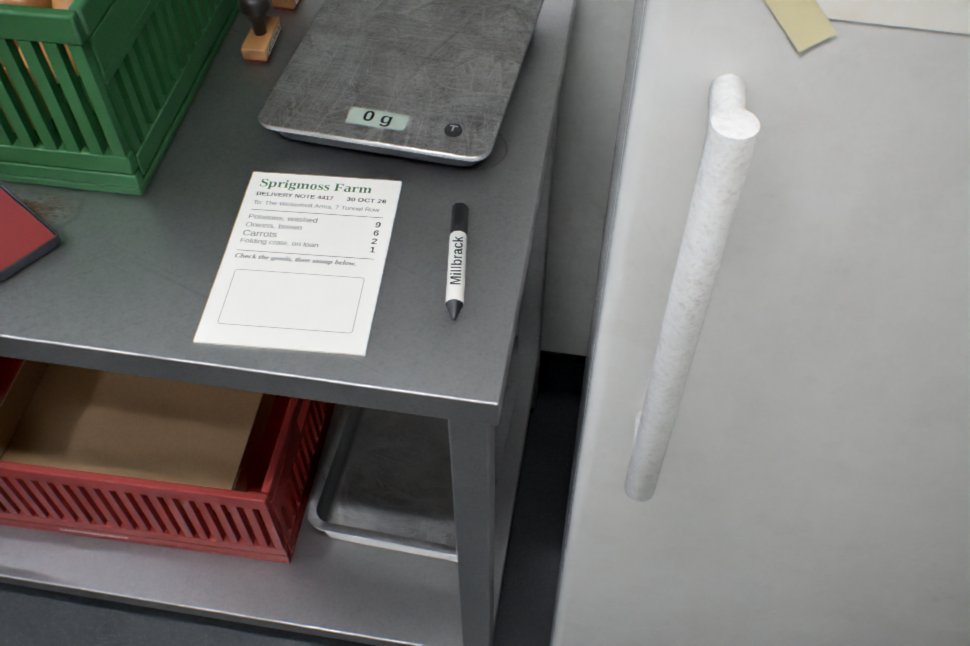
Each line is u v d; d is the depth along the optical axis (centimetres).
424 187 92.2
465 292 84.0
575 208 144.5
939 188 49.0
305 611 136.0
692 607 95.9
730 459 72.8
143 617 156.1
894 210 50.7
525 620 155.4
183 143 96.3
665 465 75.1
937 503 72.8
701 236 46.2
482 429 84.2
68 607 157.2
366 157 94.8
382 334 81.2
